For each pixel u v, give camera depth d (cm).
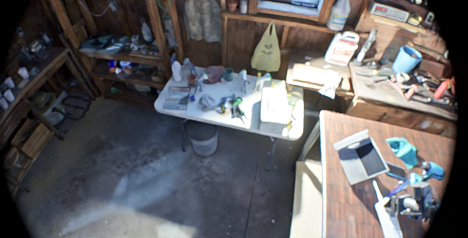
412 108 140.9
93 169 206.4
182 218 178.8
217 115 159.1
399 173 108.2
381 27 154.5
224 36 203.3
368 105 151.4
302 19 174.4
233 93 174.4
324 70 164.2
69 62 215.3
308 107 250.3
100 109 259.1
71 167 206.7
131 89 268.3
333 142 123.2
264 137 233.5
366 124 132.0
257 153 220.6
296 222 155.8
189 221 177.3
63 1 219.7
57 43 254.1
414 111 144.6
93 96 263.8
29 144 183.3
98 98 271.7
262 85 171.7
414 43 153.6
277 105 147.7
